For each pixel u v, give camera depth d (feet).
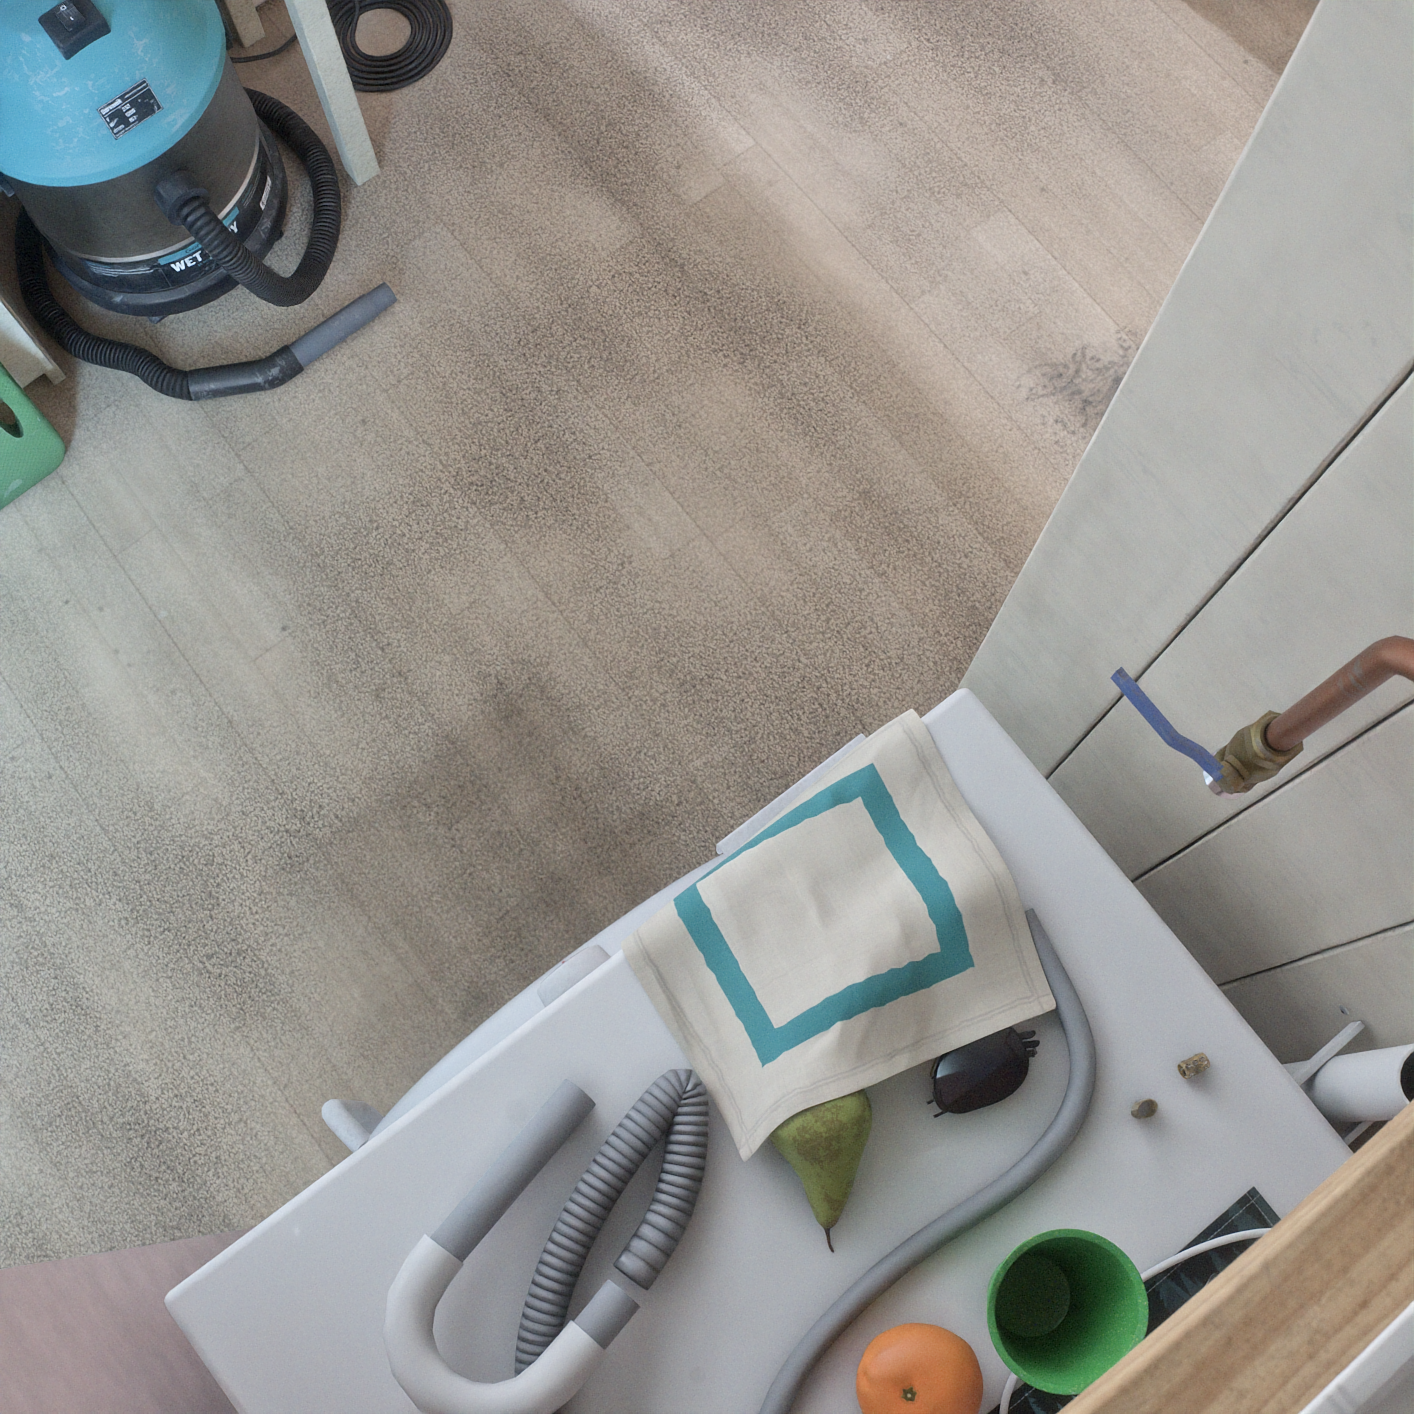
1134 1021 3.153
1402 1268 1.447
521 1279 3.037
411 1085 5.926
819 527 6.447
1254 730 2.473
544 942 6.052
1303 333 2.034
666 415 6.577
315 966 6.040
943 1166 3.086
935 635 6.329
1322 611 2.430
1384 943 2.966
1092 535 2.961
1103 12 7.056
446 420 6.586
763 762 6.212
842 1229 3.057
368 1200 3.075
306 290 6.527
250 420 6.601
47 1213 5.818
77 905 6.108
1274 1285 1.446
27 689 6.327
